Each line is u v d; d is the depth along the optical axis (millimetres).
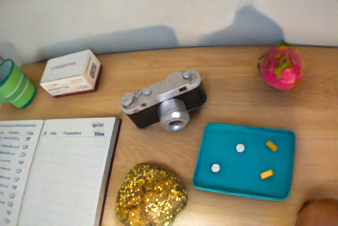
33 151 546
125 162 476
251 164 401
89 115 557
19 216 476
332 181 346
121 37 580
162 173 416
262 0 415
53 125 556
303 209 305
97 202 438
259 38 497
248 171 398
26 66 741
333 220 261
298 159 382
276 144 403
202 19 488
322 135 385
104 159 475
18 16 559
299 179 367
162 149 466
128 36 573
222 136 440
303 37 461
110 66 608
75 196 455
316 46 470
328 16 398
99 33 579
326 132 385
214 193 401
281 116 425
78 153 499
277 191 368
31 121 588
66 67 563
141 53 596
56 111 597
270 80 393
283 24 448
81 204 444
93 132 511
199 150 430
